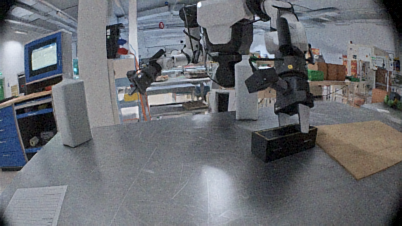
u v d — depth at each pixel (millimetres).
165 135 563
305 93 384
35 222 196
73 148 489
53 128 2170
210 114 748
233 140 502
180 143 503
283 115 468
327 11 11033
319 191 266
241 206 266
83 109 523
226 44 960
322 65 3609
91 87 1941
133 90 972
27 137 1903
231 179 337
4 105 1536
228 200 283
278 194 281
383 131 433
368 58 3665
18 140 1715
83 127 526
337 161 338
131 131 610
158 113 2436
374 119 564
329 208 223
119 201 284
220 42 967
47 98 1732
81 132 520
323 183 284
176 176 357
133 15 7557
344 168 310
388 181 224
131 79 964
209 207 270
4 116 1586
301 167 346
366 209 190
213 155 431
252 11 887
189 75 2593
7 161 1707
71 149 482
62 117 469
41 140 2132
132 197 296
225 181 333
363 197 217
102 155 447
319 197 252
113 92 2046
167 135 562
